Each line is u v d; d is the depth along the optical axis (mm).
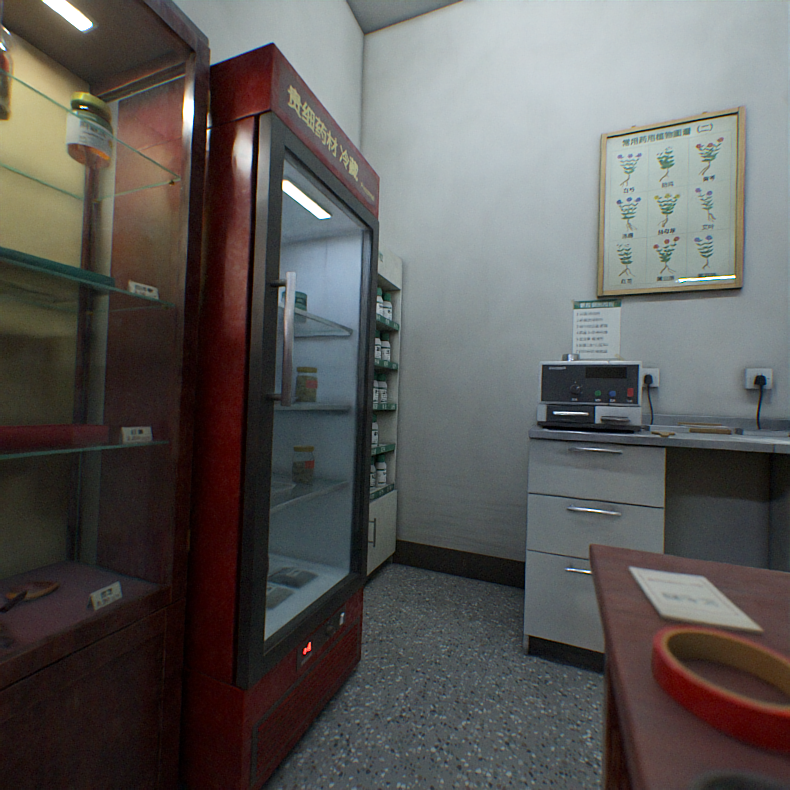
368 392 1386
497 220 2168
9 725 627
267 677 947
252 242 920
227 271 933
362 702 1249
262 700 932
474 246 2212
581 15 2041
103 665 756
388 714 1205
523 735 1145
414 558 2283
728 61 1802
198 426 952
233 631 896
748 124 1767
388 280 2174
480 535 2150
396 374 2336
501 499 2115
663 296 1868
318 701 1147
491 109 2200
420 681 1352
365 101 2500
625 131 1927
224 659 900
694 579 441
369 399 1395
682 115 1862
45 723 672
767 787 191
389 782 990
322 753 1065
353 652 1344
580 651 1475
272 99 905
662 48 1901
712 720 241
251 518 884
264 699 939
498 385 2139
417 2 2300
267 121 903
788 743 224
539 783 1001
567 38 2063
